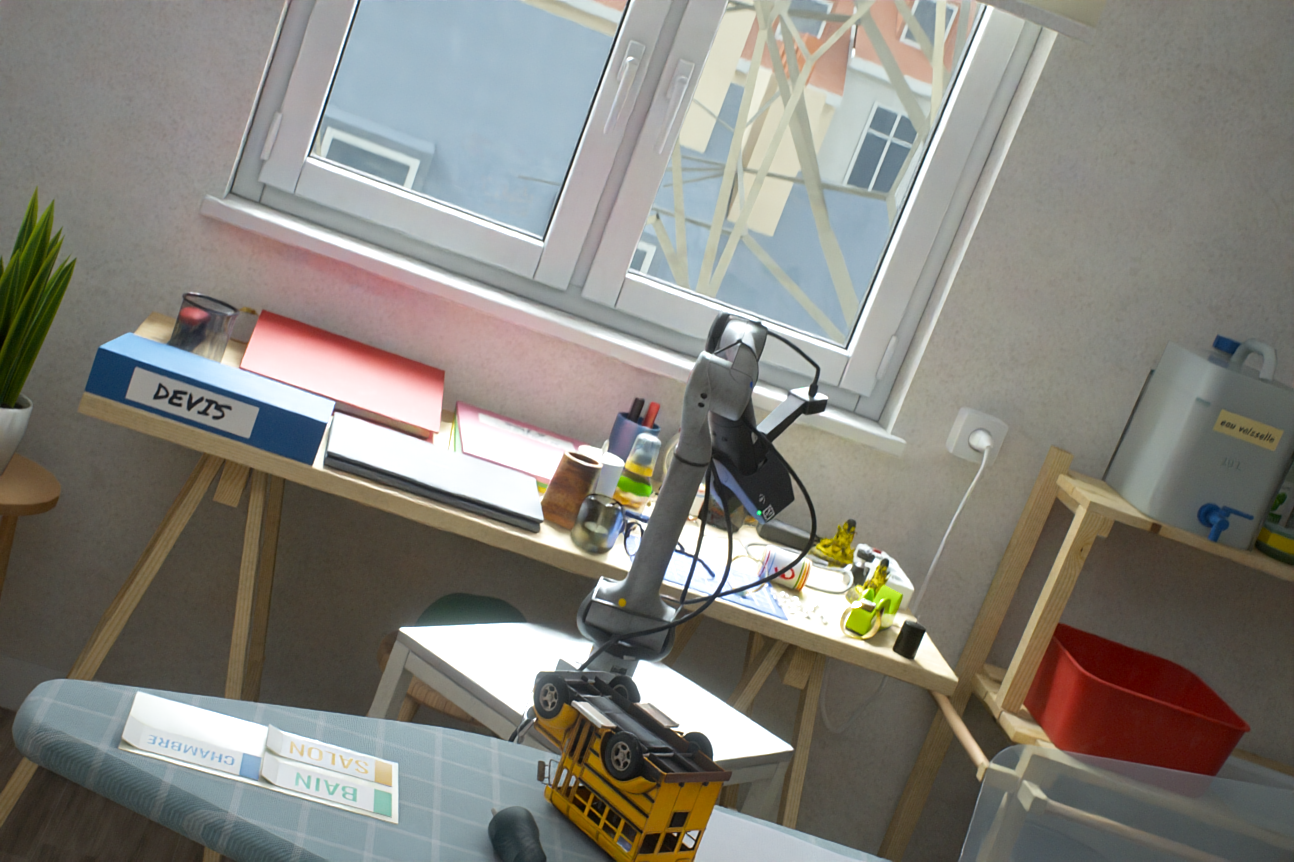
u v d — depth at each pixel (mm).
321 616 3332
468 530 2680
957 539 3406
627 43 3203
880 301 3352
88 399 2586
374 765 1520
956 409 3347
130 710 1464
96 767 1378
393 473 2674
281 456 2634
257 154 3214
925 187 3310
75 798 3102
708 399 2313
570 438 3257
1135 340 3346
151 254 3154
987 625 3395
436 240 3254
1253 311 3353
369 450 2732
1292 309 3358
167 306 3177
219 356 2912
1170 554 3450
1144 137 3260
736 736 2524
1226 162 3283
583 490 2795
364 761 1520
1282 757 3567
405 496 2666
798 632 2763
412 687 2839
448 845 1438
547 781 1617
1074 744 3072
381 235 3265
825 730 3473
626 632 2455
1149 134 3259
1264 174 3295
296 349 3055
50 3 3047
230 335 3198
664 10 3196
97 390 2595
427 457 2810
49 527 3250
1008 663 3474
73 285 3155
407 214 3239
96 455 3227
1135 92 3239
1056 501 3406
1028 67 3289
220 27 3077
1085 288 3315
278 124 3177
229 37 3082
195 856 3060
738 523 3233
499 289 3303
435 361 3241
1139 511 3197
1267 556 3231
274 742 1489
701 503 3130
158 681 3334
